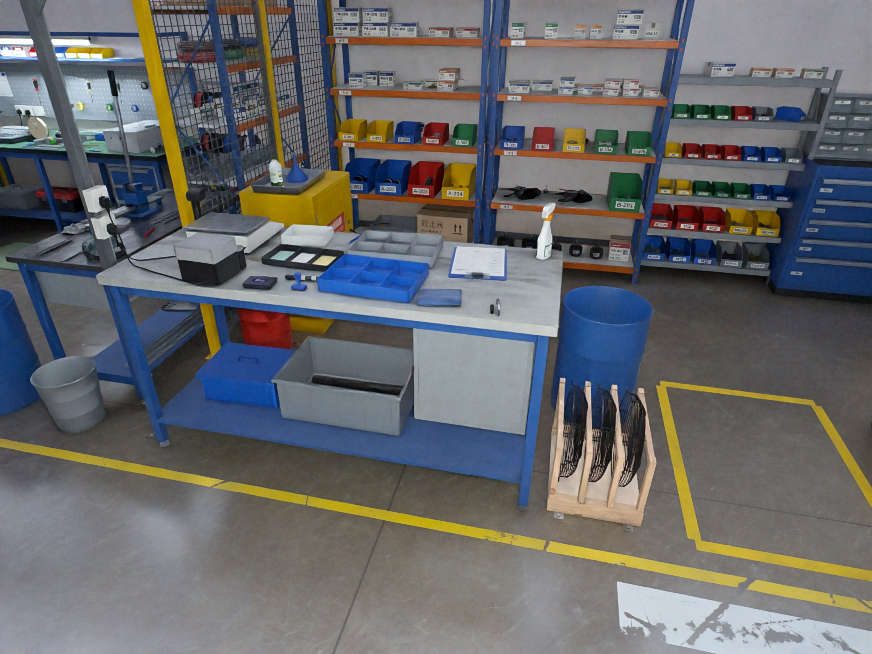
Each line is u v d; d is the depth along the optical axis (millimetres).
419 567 2082
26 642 1831
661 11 3811
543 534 2215
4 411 2858
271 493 2400
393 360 2745
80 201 5255
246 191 3239
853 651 1811
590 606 1947
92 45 4864
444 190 4285
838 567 2086
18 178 5737
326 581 2030
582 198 4215
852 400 2989
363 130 4340
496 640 1841
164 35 4351
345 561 2104
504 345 2015
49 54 1932
